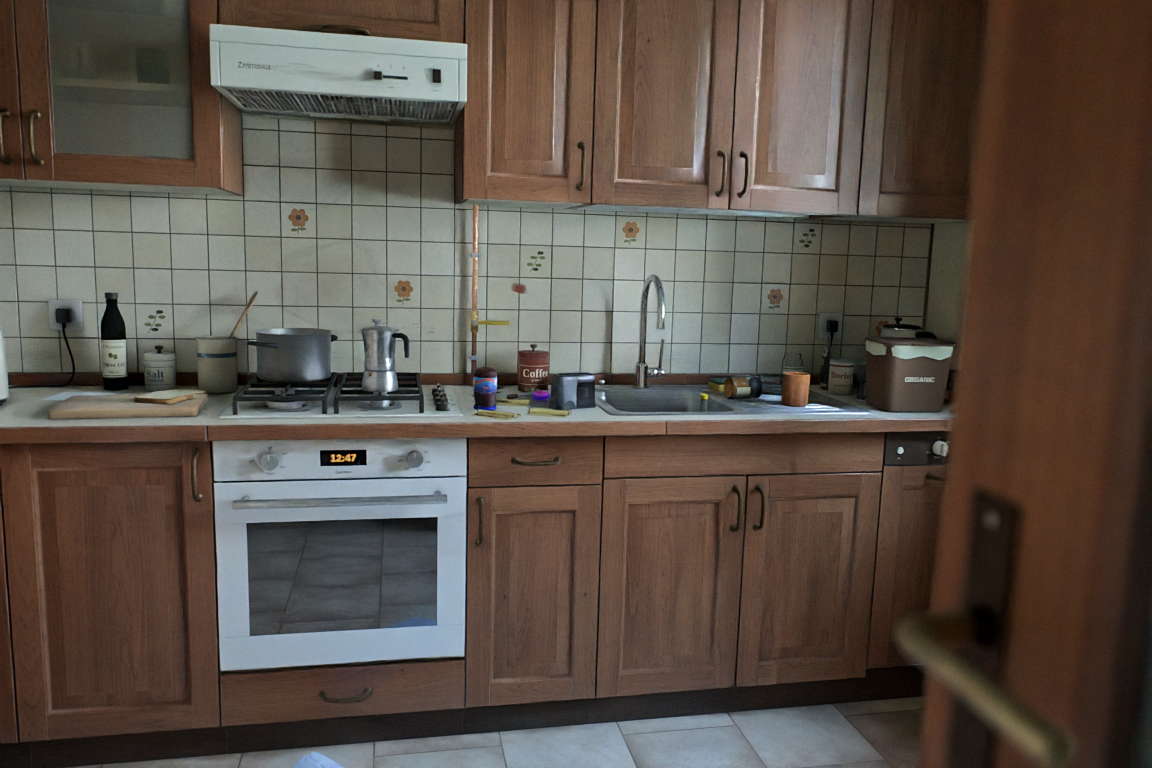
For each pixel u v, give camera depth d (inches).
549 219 109.04
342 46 84.76
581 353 112.43
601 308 112.10
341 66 85.01
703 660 97.74
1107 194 16.57
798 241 116.19
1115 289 16.39
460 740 94.58
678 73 96.98
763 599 98.03
